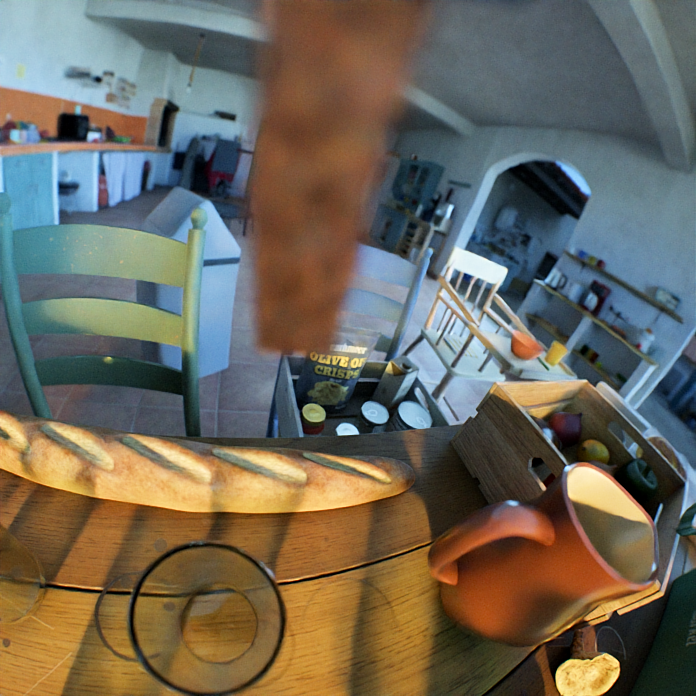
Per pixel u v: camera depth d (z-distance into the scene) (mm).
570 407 493
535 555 126
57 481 141
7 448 123
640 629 151
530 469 264
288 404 612
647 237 1826
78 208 2526
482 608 134
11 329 285
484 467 318
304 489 217
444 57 2250
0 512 106
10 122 1074
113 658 82
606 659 106
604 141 2089
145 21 1836
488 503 301
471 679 128
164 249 383
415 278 811
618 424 393
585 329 2188
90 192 2562
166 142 4884
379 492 254
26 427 141
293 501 215
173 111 4532
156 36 2621
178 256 393
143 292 970
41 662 53
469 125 3939
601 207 2253
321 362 653
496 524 124
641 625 155
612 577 83
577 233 2550
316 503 224
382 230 6194
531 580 120
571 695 102
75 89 1977
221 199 5412
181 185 5272
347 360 668
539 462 315
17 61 943
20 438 135
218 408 1166
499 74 2132
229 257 1040
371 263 769
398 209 5873
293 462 227
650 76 835
